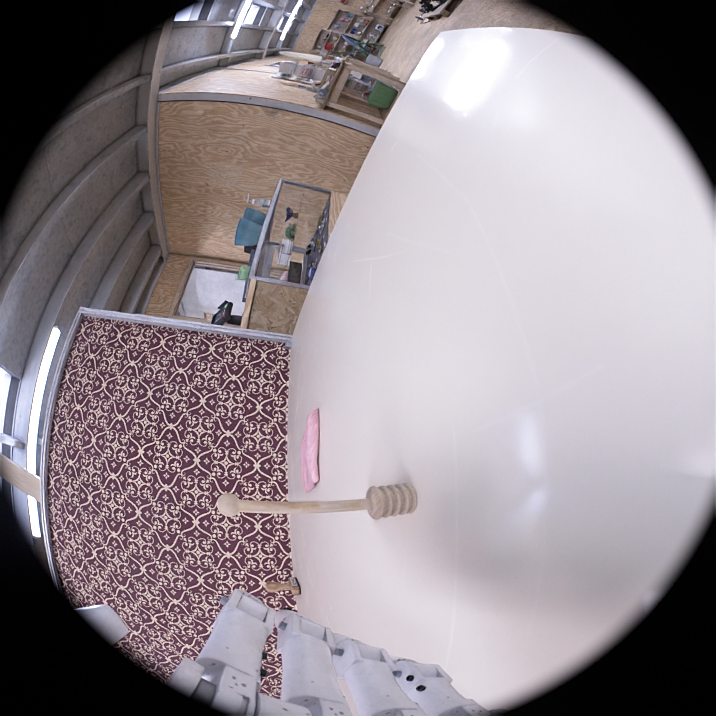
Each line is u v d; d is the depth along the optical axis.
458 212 0.135
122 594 0.243
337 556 0.238
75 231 1.072
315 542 0.322
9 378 0.574
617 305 0.056
